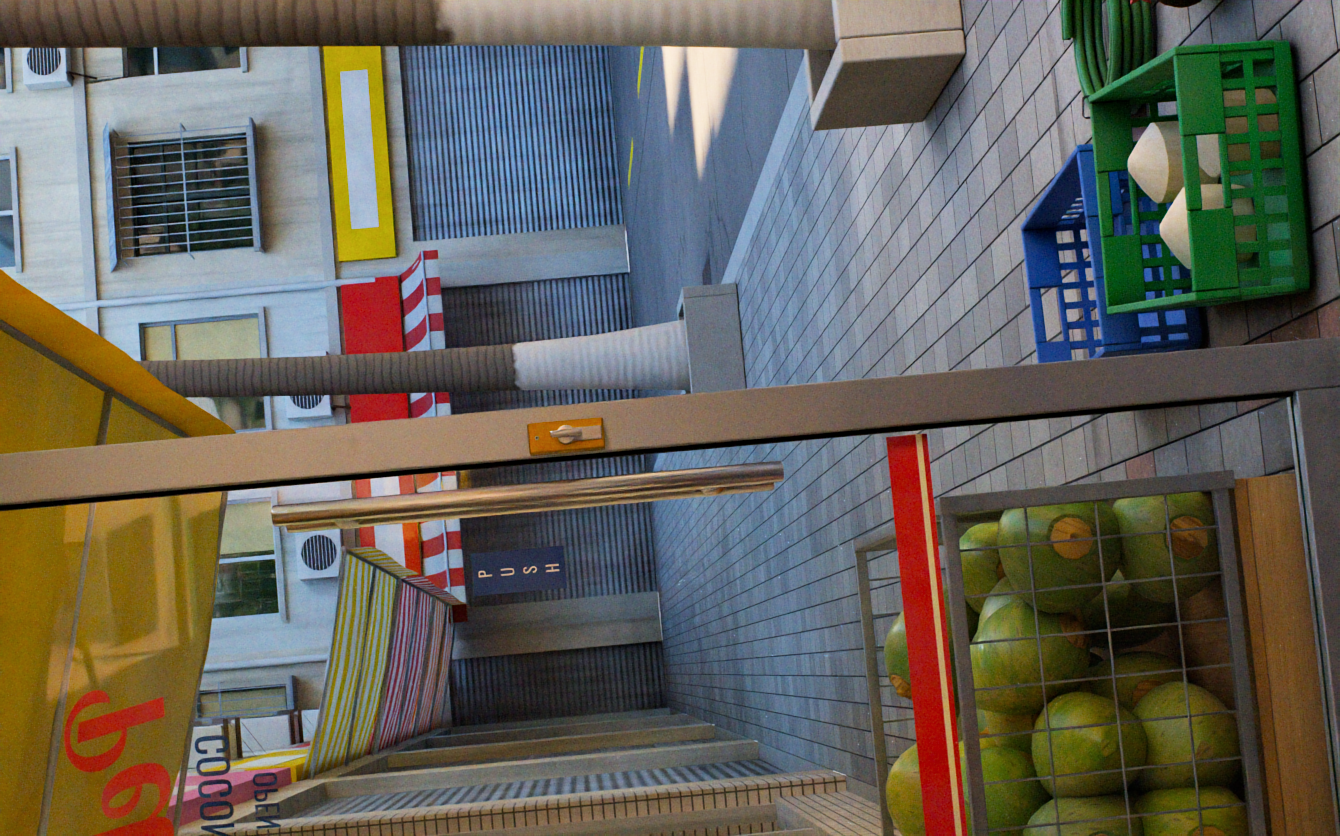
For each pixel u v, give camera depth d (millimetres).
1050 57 4335
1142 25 3583
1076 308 3941
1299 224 2934
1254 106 2933
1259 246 2935
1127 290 3397
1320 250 2913
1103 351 3448
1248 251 2935
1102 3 3911
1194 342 3453
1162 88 3319
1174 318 3583
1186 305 3393
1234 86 2932
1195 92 2925
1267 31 3048
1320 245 2912
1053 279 3945
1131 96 3353
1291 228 2933
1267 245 2936
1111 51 3606
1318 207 2906
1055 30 4274
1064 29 3859
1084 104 4101
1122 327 3450
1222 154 2928
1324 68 2837
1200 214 2927
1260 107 2934
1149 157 3275
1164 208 3402
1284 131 2931
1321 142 2876
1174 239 3149
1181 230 3135
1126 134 3394
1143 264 3402
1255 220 2935
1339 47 2778
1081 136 4145
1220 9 3243
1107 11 3878
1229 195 2929
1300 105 2940
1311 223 2939
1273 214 2936
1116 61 3595
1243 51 2933
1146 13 3573
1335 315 2878
